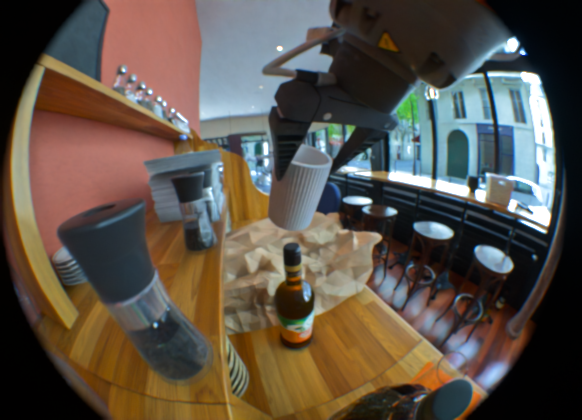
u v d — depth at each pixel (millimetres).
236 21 1299
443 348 602
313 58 2444
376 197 2883
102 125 273
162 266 222
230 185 1139
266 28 1538
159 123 494
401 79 68
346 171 2624
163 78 673
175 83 891
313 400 176
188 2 619
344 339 324
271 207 243
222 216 453
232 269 411
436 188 1183
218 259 250
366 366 233
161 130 599
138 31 273
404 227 2213
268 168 3668
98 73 141
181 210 250
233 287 360
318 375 237
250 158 3639
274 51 2179
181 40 803
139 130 490
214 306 156
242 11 1126
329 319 398
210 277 206
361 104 100
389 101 84
